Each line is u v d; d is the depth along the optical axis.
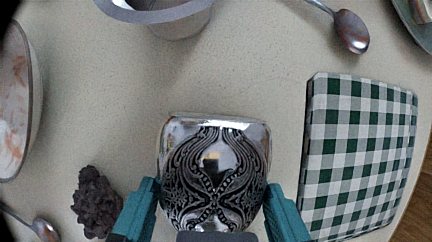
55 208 0.178
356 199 0.209
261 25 0.176
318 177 0.198
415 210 0.912
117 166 0.180
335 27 0.175
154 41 0.169
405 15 0.177
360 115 0.195
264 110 0.187
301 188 0.200
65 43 0.156
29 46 0.103
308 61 0.185
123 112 0.174
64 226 0.182
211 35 0.173
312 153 0.194
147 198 0.137
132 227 0.108
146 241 0.125
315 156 0.195
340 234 0.216
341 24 0.180
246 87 0.183
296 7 0.176
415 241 0.801
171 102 0.178
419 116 0.214
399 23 0.191
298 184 0.201
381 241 0.239
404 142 0.210
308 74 0.187
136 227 0.110
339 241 0.221
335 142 0.196
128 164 0.181
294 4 0.176
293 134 0.193
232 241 0.073
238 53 0.178
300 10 0.177
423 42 0.183
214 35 0.173
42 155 0.168
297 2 0.176
